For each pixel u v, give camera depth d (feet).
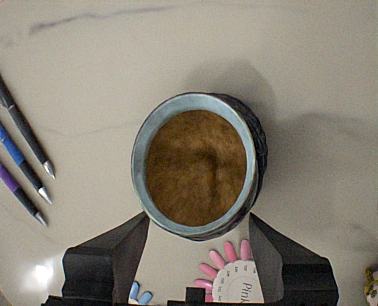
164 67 1.112
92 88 1.181
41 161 1.233
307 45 1.002
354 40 0.968
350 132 1.002
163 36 1.100
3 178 1.285
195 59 1.086
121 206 1.209
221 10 1.048
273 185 1.075
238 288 1.136
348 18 0.964
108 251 0.630
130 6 1.114
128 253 0.720
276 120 1.050
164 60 1.109
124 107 1.161
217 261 1.141
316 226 1.058
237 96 1.069
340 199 1.031
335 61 0.988
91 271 0.633
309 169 1.043
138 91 1.142
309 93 1.017
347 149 1.009
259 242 0.761
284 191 1.070
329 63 0.993
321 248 1.063
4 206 1.343
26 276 1.363
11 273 1.383
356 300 1.054
